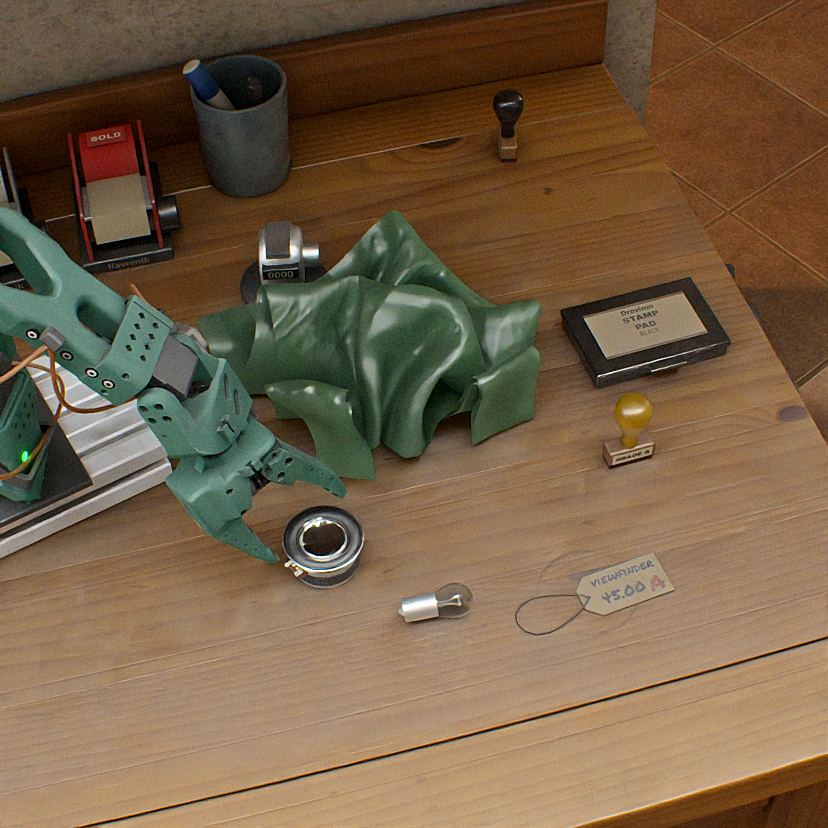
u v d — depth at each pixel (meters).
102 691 0.959
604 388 1.109
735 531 1.025
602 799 0.903
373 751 0.929
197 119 1.204
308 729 0.939
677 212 1.225
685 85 2.564
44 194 1.260
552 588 1.001
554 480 1.057
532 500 1.047
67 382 1.071
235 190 1.241
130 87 1.238
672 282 1.152
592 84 1.333
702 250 1.197
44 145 1.257
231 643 0.980
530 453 1.073
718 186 2.399
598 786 0.909
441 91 1.331
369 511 1.044
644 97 1.424
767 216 2.353
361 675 0.963
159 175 1.255
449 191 1.247
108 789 0.915
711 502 1.041
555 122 1.300
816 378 2.139
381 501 1.050
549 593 0.998
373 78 1.298
